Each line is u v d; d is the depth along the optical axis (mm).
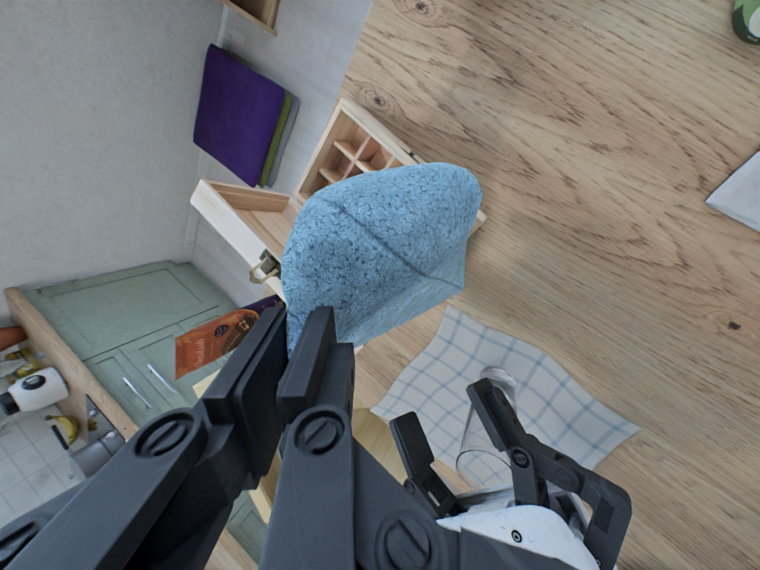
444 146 326
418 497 196
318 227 87
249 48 1400
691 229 256
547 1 254
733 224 244
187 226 1943
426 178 102
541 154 288
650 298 283
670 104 239
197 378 1477
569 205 290
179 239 1962
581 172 278
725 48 218
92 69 1115
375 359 465
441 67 304
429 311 396
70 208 1344
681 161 246
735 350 267
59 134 1155
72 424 1408
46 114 1092
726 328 265
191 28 1282
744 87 220
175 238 1930
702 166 242
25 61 975
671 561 350
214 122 1399
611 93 253
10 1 881
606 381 323
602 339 313
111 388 1262
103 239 1555
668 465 320
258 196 316
